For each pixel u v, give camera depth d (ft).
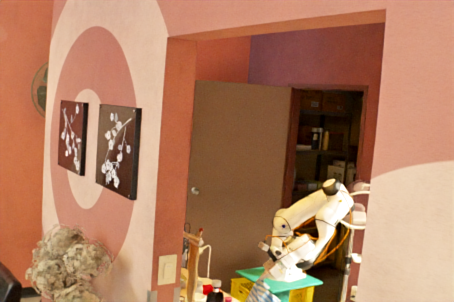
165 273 5.912
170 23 5.535
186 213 14.680
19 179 13.145
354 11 3.384
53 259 6.630
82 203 7.844
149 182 5.901
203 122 14.490
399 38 3.080
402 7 3.055
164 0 5.661
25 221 13.359
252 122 14.784
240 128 14.730
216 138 14.618
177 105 5.771
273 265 7.405
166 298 6.004
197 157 14.566
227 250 15.061
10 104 12.782
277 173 15.113
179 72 5.732
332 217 7.957
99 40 7.327
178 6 5.394
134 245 6.239
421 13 2.941
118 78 6.702
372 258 3.238
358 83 12.946
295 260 7.471
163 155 5.751
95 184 7.367
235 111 14.645
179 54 5.703
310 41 14.408
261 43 16.257
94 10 7.547
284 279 8.809
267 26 4.339
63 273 6.301
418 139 2.968
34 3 12.773
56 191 9.033
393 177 3.117
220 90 14.488
